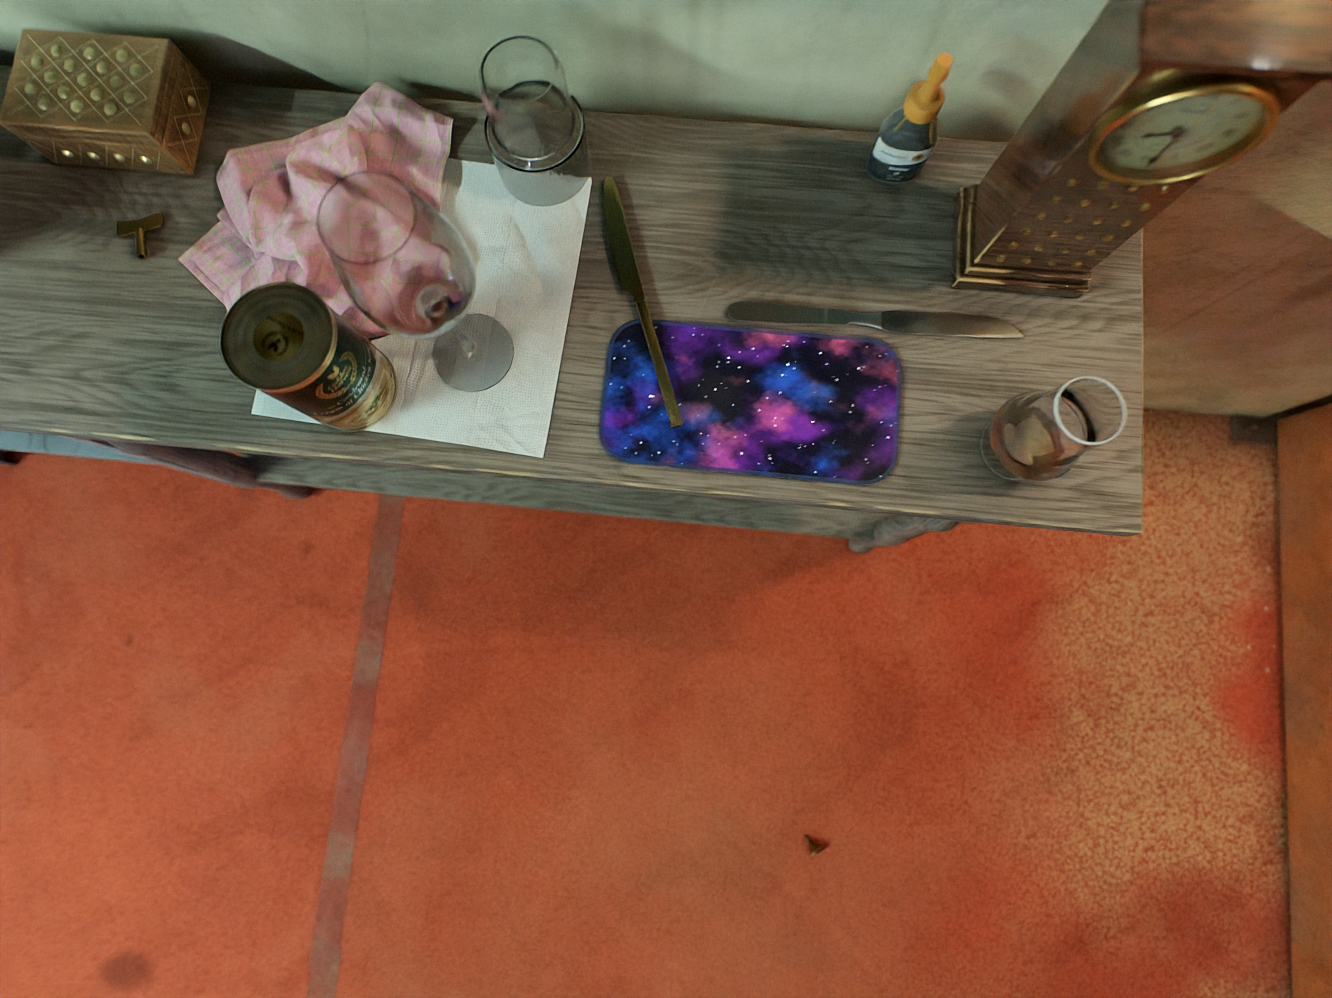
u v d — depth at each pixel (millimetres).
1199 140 447
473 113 691
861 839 1315
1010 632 1363
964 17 569
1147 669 1346
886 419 633
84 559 1430
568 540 1411
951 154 672
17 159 696
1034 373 638
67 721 1384
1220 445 1406
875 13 574
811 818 1322
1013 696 1345
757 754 1342
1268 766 1315
